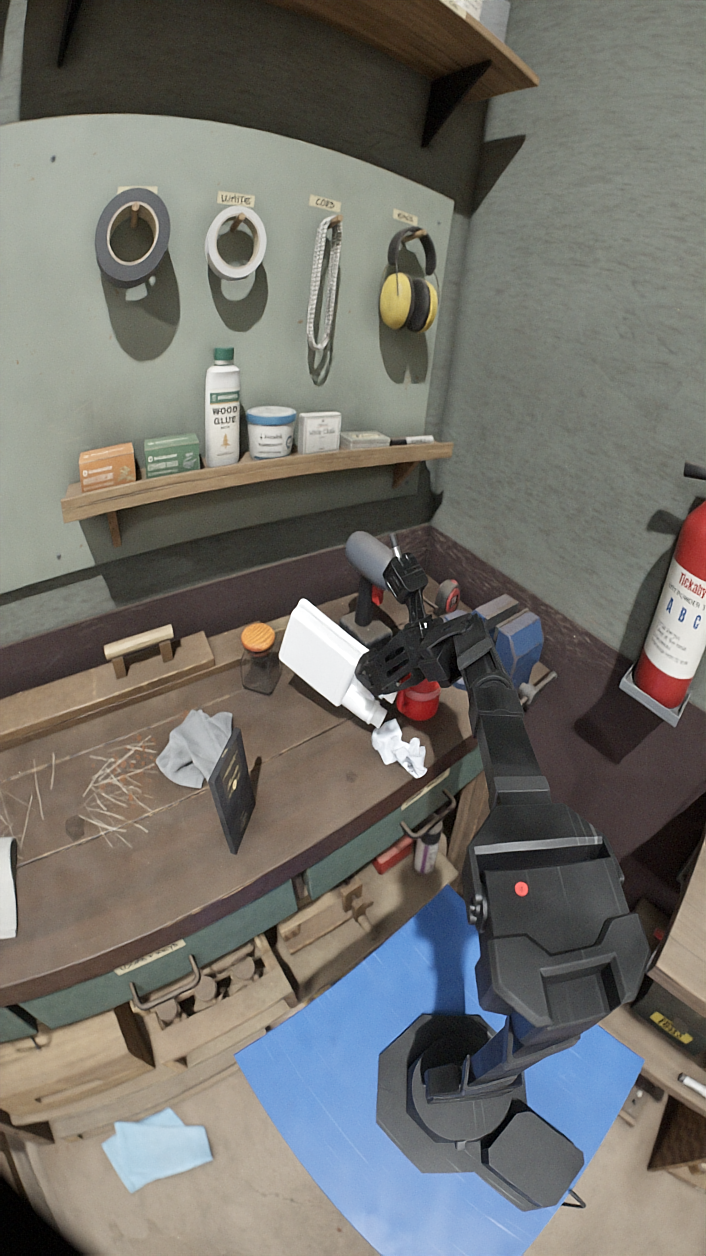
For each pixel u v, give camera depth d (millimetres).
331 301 677
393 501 1057
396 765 634
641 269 644
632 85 535
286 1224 301
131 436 530
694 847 723
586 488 822
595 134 625
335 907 946
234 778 439
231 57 386
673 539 704
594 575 840
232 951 689
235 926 439
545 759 1007
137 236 418
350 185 645
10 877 237
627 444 740
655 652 650
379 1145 264
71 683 508
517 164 768
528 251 806
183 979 584
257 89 449
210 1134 435
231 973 656
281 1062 324
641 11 450
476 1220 188
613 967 163
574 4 536
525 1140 260
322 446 761
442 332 976
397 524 1095
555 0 560
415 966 486
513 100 726
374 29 480
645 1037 541
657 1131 566
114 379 477
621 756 843
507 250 843
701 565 568
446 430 1080
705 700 692
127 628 624
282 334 677
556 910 193
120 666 560
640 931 178
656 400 682
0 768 341
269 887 448
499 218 837
